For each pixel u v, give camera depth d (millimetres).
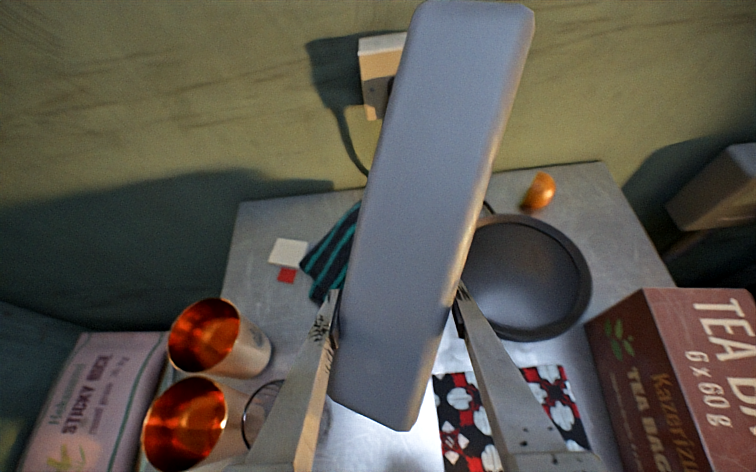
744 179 459
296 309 457
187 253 731
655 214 679
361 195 546
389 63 340
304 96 407
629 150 514
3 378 904
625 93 424
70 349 1094
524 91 415
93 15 320
